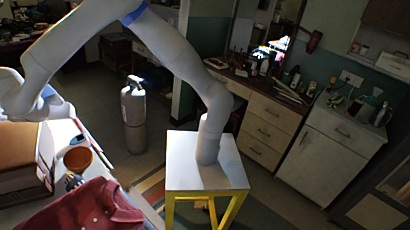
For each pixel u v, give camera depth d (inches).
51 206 18.32
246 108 67.31
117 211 20.74
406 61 38.96
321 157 54.10
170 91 98.45
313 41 54.97
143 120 62.92
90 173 27.28
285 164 63.85
